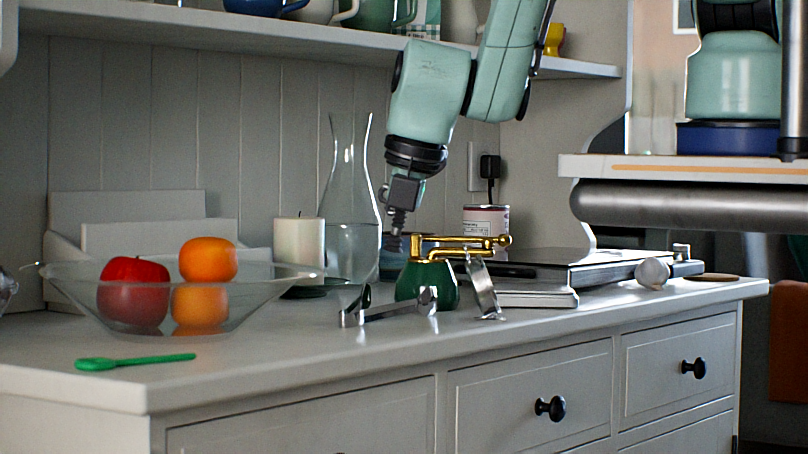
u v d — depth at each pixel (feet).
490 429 5.697
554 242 8.367
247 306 6.024
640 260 7.339
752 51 5.680
